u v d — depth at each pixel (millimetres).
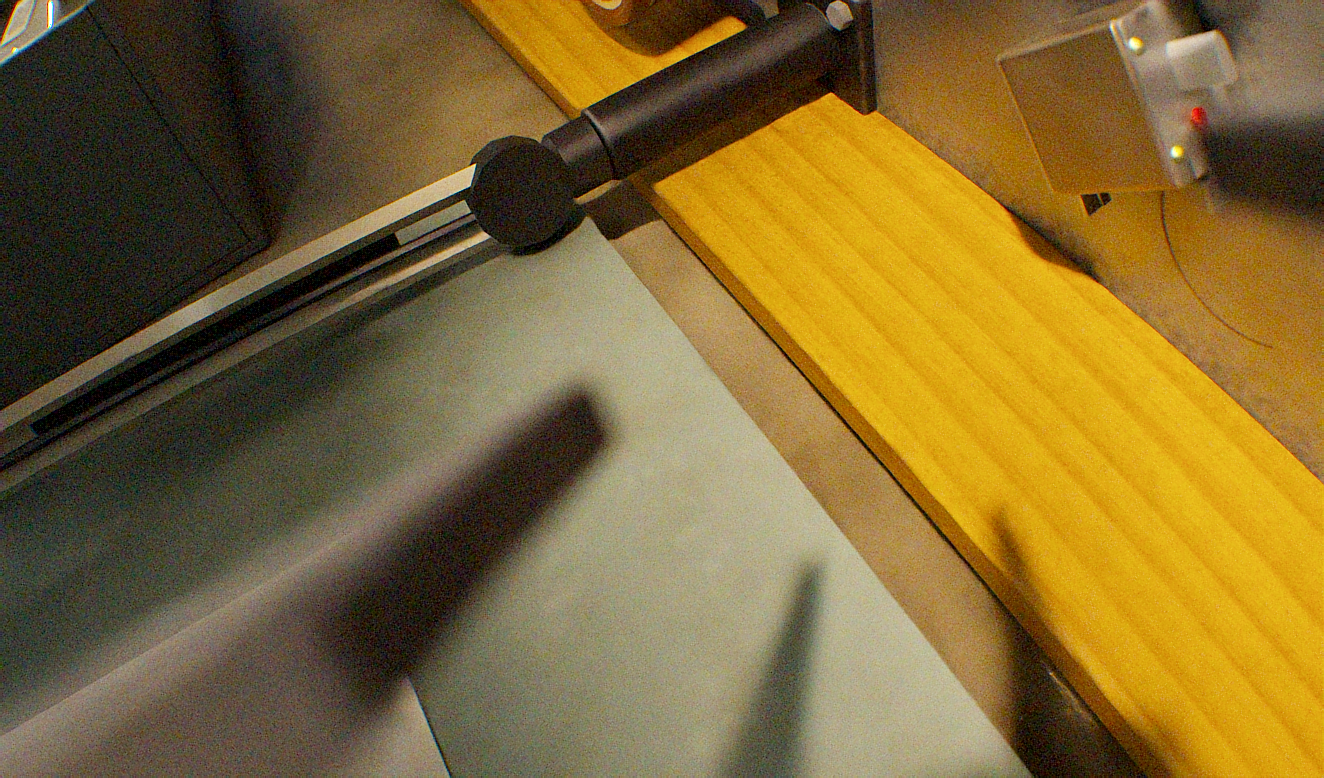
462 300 327
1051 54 197
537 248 336
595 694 224
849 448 293
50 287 383
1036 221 289
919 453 250
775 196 329
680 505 254
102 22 320
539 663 232
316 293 299
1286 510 208
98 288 400
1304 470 213
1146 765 189
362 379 314
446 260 319
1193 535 212
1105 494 227
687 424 271
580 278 320
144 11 390
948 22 273
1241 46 171
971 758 191
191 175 391
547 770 213
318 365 324
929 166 321
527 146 307
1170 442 231
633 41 421
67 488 317
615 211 393
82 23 315
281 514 284
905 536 269
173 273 419
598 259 324
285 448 302
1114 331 258
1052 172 223
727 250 317
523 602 245
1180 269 231
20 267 367
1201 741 179
